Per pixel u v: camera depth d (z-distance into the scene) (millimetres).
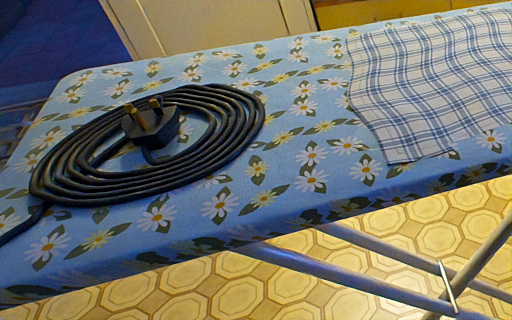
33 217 401
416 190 448
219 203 421
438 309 809
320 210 420
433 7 1813
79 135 489
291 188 435
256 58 627
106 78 590
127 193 425
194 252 398
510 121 512
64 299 1344
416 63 610
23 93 2181
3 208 418
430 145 480
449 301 887
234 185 438
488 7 750
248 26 1640
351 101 544
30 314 1308
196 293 1356
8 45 2566
